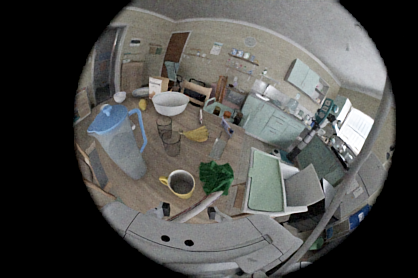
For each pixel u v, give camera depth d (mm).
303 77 1455
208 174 327
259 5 560
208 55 1896
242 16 1042
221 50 1790
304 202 319
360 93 604
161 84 496
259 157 526
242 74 1994
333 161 861
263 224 58
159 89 508
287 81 1704
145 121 374
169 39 1681
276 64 1705
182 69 2176
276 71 1784
